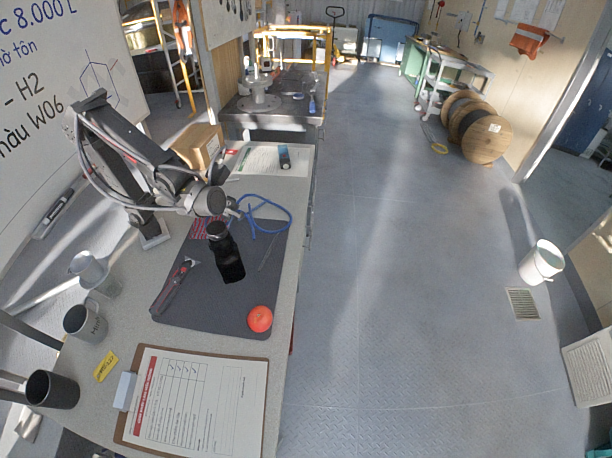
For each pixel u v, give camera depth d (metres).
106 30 0.513
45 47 0.351
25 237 0.407
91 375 0.426
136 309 0.544
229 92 1.290
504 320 1.298
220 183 0.550
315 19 4.907
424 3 4.272
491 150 2.281
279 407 0.435
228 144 1.037
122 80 0.645
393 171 2.220
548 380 1.031
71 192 0.514
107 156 0.458
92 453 0.755
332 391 1.074
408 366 1.150
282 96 1.148
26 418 0.624
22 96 0.337
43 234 0.426
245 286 0.601
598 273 1.199
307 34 2.062
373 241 1.673
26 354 0.979
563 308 1.328
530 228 1.834
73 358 0.441
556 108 1.568
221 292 0.587
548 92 1.633
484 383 1.068
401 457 0.873
